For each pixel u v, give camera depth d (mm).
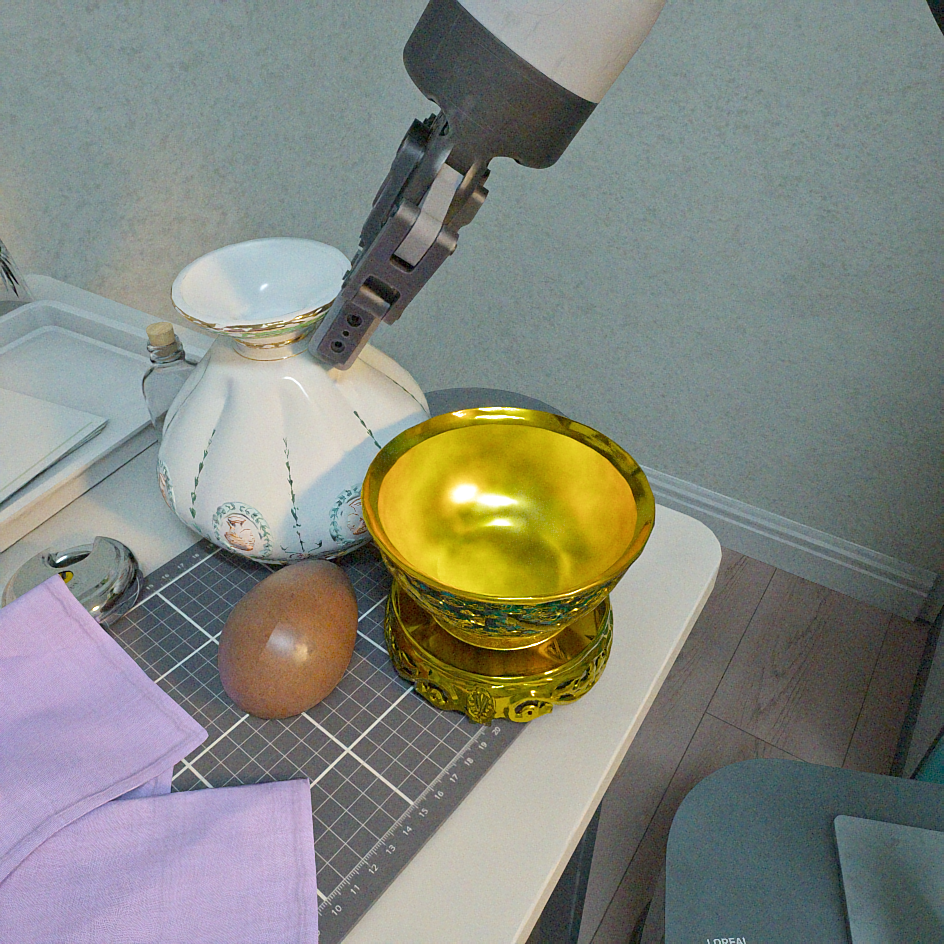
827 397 1226
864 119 997
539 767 357
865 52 958
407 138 319
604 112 1176
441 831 336
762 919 716
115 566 416
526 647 362
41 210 769
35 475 507
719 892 734
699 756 1163
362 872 320
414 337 1393
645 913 942
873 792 805
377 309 330
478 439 400
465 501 406
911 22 918
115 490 507
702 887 738
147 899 306
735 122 1083
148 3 787
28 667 382
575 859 660
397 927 307
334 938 302
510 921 308
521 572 385
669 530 471
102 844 322
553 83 287
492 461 407
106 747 356
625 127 1171
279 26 928
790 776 820
